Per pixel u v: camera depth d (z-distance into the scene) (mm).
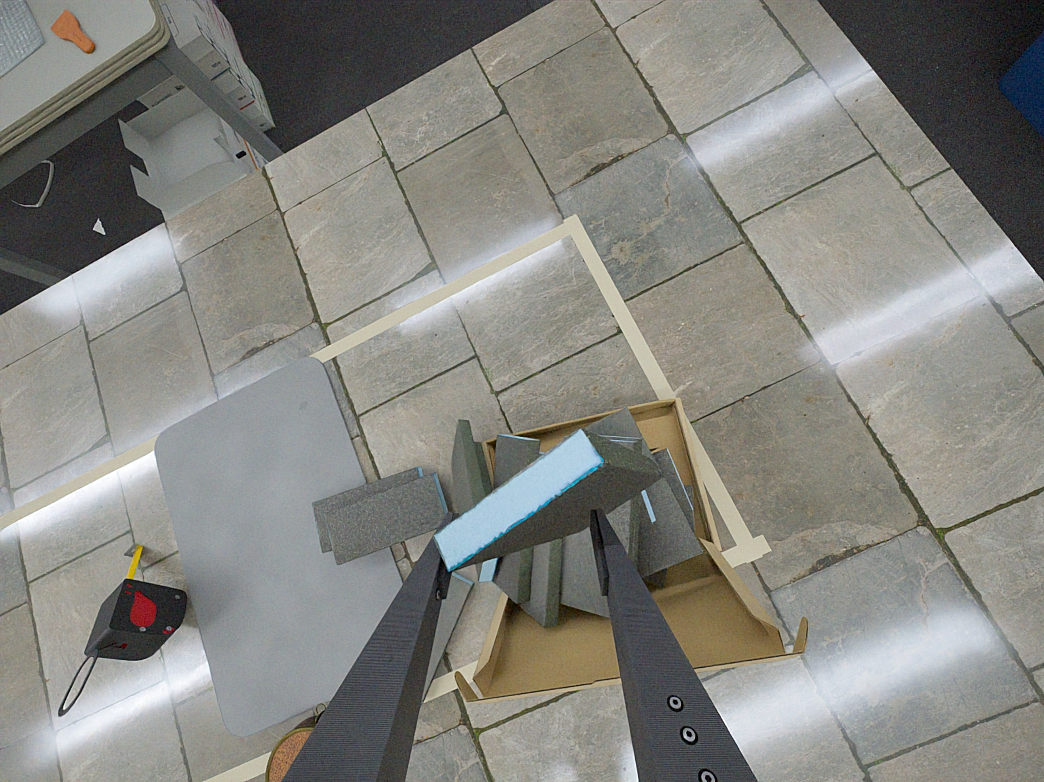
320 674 484
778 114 503
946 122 1260
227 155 1316
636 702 97
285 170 605
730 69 521
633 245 506
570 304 507
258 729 485
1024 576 397
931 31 1309
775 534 435
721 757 84
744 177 498
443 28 1603
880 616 410
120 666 527
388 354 535
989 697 387
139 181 1260
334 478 518
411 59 1604
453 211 552
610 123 536
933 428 427
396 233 560
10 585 571
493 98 569
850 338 452
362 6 1682
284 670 491
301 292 569
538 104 556
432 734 458
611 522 326
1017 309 432
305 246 580
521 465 356
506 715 449
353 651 482
